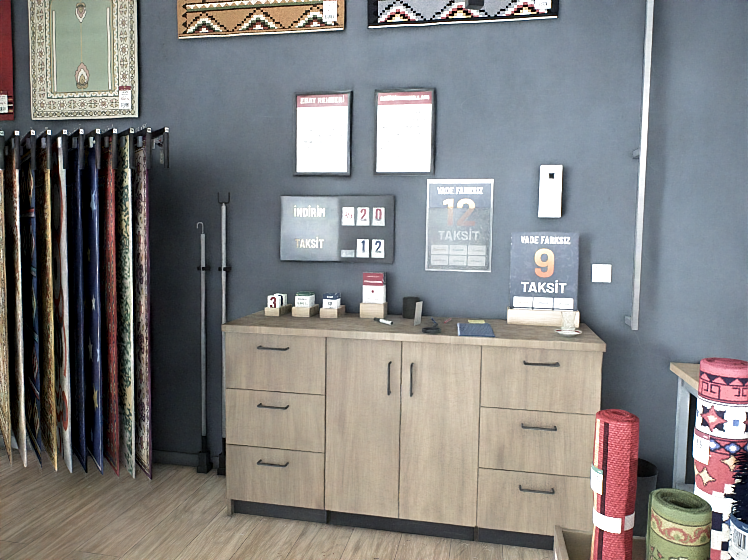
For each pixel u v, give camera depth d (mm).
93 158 2539
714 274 2627
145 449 2593
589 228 2720
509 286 2811
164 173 3131
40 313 2871
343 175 2928
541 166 2669
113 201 2493
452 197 2828
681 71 2597
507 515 2390
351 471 2511
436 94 2817
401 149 2859
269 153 3006
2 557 2307
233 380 2592
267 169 3014
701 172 2609
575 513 2335
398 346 2432
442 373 2403
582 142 2700
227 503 2662
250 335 2561
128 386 2577
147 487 2946
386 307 2862
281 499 2585
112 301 2558
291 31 2921
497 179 2788
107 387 2692
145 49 3103
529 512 2371
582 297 2747
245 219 3057
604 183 2693
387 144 2871
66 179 2783
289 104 2967
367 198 2903
